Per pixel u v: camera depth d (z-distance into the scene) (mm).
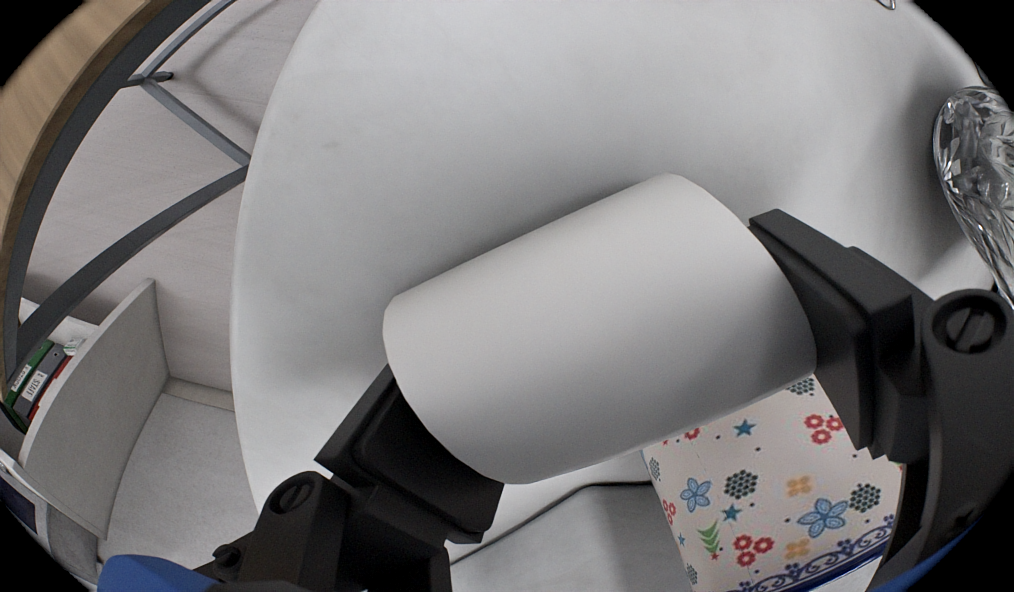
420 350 60
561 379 53
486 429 57
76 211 850
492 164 79
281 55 712
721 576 68
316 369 110
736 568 66
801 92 70
